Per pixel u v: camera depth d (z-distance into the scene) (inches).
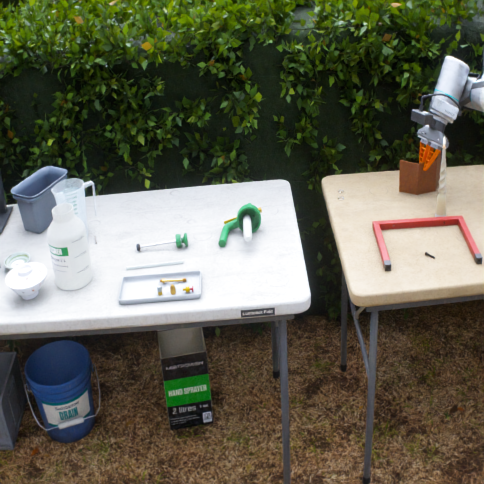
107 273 89.34
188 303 82.98
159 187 117.49
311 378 117.77
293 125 114.58
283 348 87.36
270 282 85.36
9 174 115.94
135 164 112.99
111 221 100.35
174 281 86.23
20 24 127.86
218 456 104.72
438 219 92.97
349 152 116.78
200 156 115.76
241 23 108.36
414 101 110.32
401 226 93.23
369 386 90.55
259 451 105.07
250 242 93.13
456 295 82.40
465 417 106.73
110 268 90.26
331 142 113.89
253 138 115.09
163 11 112.16
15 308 84.16
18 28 119.68
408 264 86.33
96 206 104.44
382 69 107.79
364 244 90.81
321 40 106.03
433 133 97.77
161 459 104.93
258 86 110.55
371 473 99.63
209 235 95.30
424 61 110.76
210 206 101.89
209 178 117.78
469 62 109.83
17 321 81.94
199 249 92.58
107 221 100.44
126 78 110.31
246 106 109.99
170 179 117.58
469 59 110.72
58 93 107.44
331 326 128.83
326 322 129.83
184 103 111.81
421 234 91.81
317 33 109.84
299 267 87.56
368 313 131.13
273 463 102.92
